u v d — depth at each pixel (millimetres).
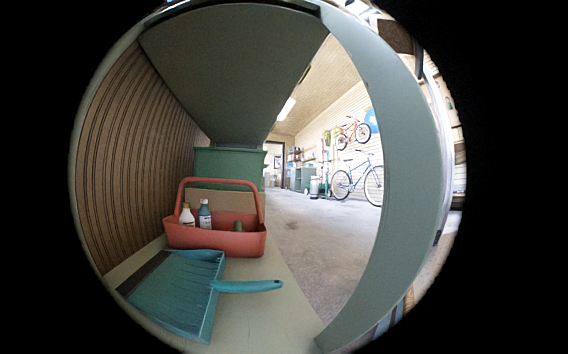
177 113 521
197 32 109
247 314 108
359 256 382
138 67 129
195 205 510
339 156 2775
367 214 1041
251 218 500
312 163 4158
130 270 81
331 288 241
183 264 207
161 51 115
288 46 180
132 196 250
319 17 72
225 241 296
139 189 294
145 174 333
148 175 357
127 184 228
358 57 56
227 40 157
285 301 145
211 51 182
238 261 285
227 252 296
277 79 307
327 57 1393
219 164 608
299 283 298
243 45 179
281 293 170
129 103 174
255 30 136
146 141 322
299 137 5350
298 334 58
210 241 288
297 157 4956
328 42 1041
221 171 609
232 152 615
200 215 398
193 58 188
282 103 440
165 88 344
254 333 64
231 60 226
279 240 663
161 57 136
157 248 226
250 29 132
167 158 501
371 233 583
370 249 406
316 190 2392
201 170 591
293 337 53
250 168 636
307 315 100
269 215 1219
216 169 605
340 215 1145
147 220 321
